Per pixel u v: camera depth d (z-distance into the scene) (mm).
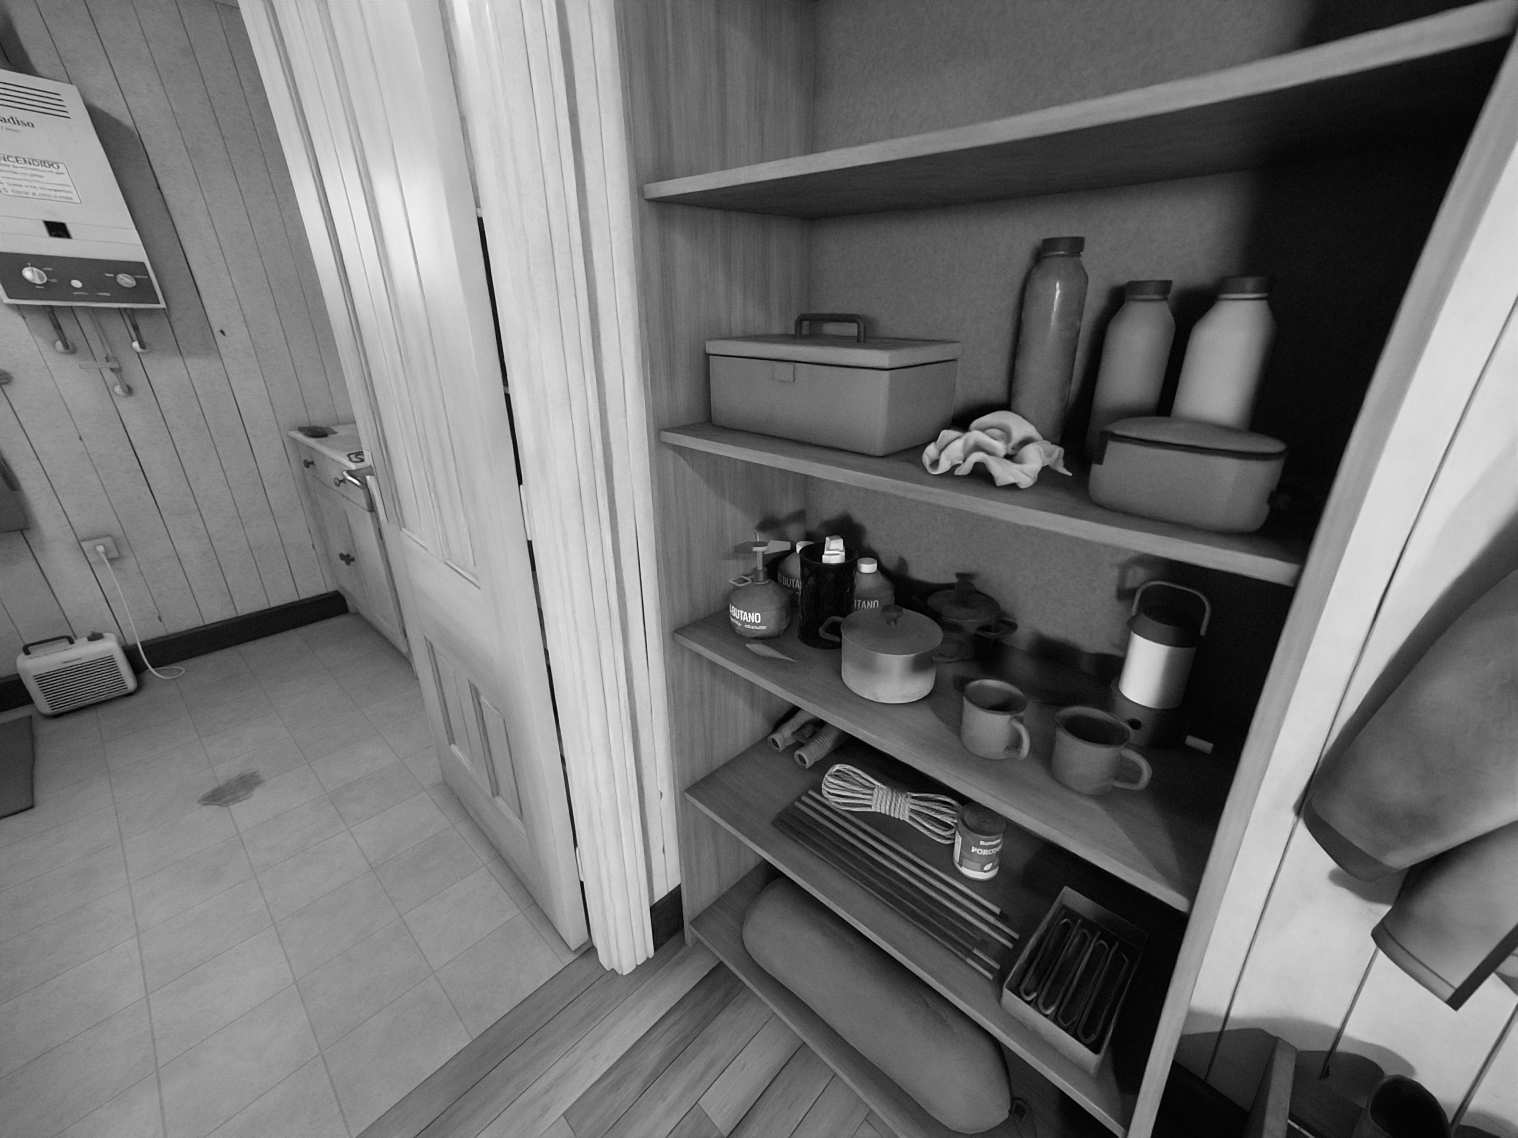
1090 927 1022
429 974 1420
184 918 1567
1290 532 586
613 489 1085
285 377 2653
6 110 1950
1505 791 672
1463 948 732
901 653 926
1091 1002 909
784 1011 1262
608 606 1122
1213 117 520
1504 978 779
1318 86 458
